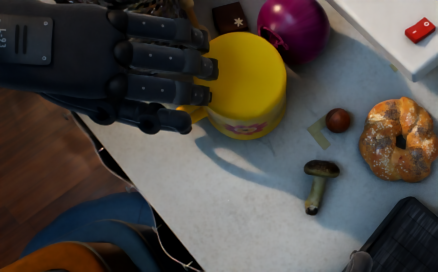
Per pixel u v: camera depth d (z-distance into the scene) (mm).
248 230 603
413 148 619
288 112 628
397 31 551
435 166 647
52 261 942
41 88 410
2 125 1578
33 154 1580
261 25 569
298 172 620
